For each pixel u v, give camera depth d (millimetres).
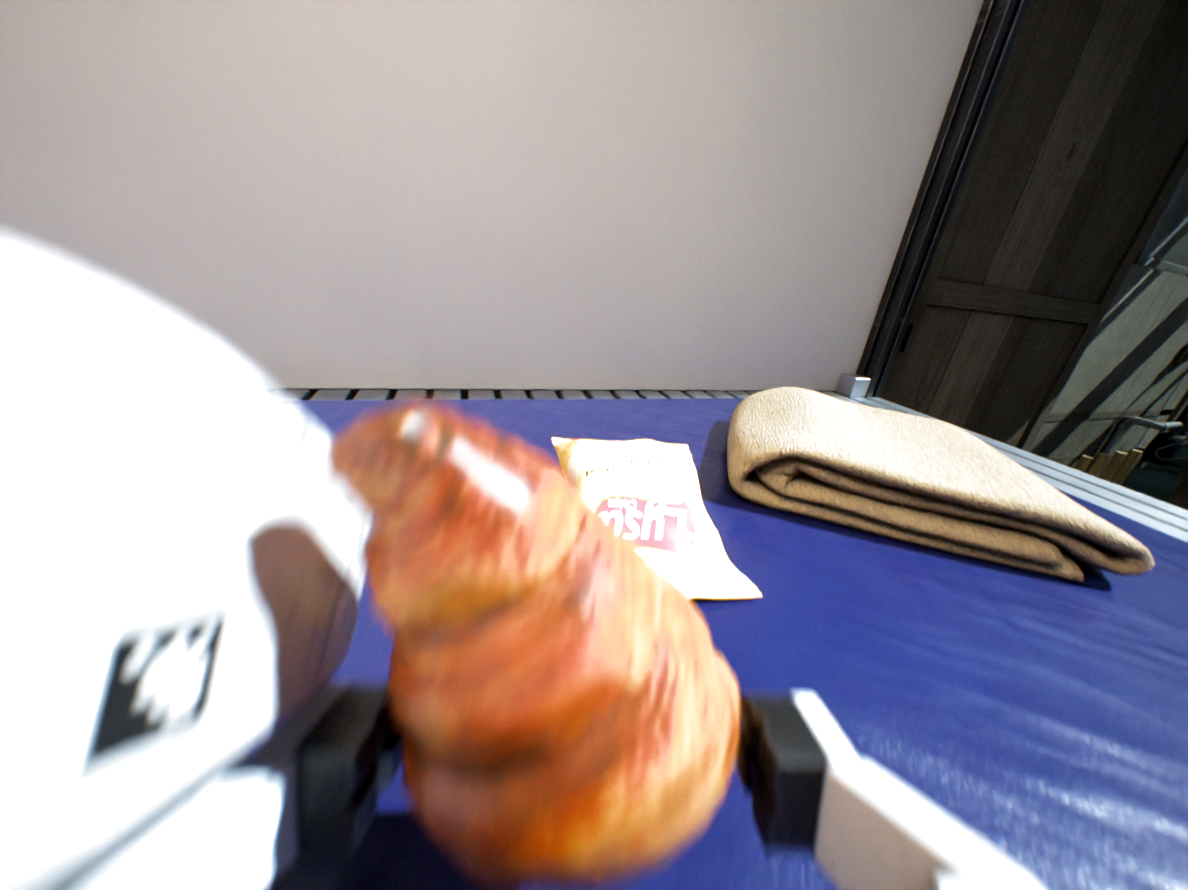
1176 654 241
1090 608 271
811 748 69
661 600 63
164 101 352
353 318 463
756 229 590
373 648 186
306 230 418
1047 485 335
